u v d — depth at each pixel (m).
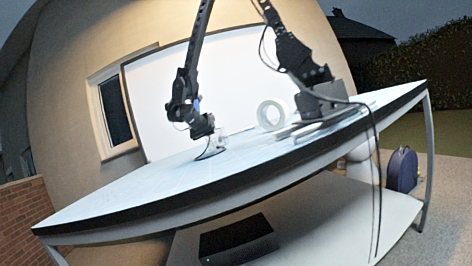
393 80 2.596
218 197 0.253
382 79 2.893
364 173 1.249
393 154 0.926
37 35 1.050
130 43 1.489
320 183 1.316
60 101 1.315
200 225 1.287
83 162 1.410
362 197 0.870
